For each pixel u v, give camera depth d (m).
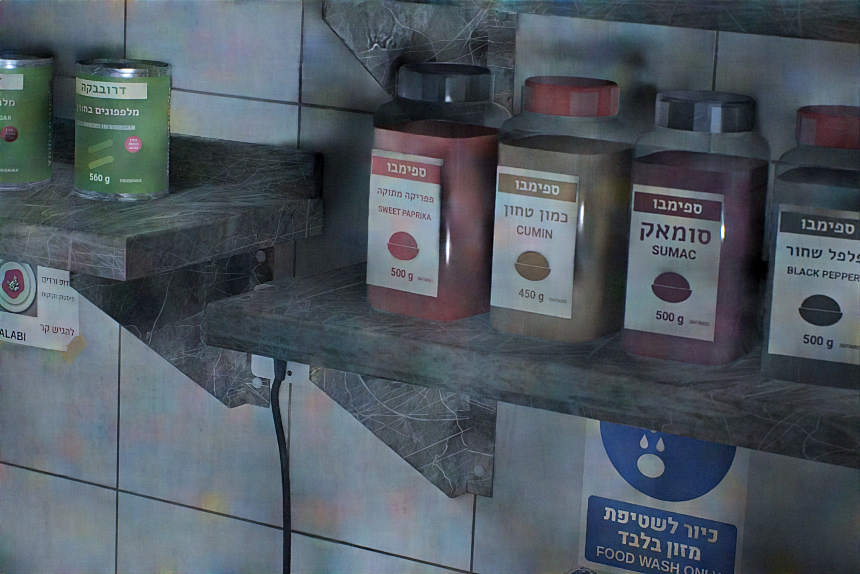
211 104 2.052
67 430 2.203
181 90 2.067
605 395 1.562
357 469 2.030
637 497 1.885
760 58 1.768
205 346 2.012
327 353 1.679
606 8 1.516
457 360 1.620
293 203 1.963
